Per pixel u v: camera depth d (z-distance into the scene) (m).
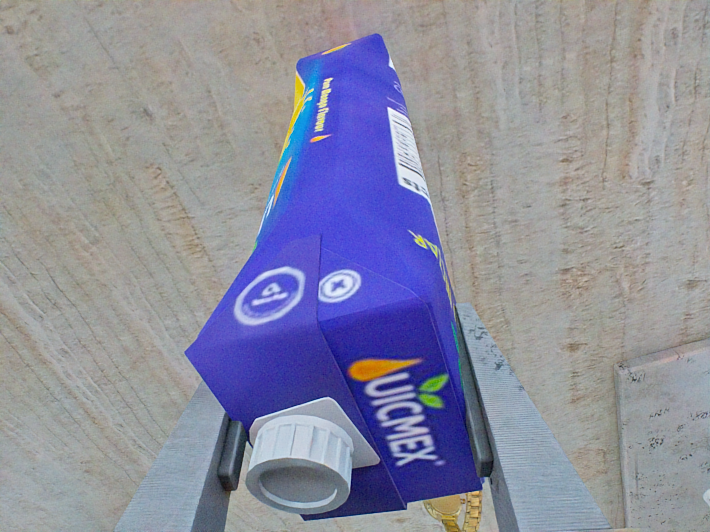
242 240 0.244
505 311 0.281
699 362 0.302
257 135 0.215
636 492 0.382
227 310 0.073
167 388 0.299
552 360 0.306
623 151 0.230
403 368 0.070
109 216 0.232
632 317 0.290
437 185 0.234
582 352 0.304
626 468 0.363
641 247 0.262
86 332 0.271
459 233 0.250
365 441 0.078
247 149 0.218
